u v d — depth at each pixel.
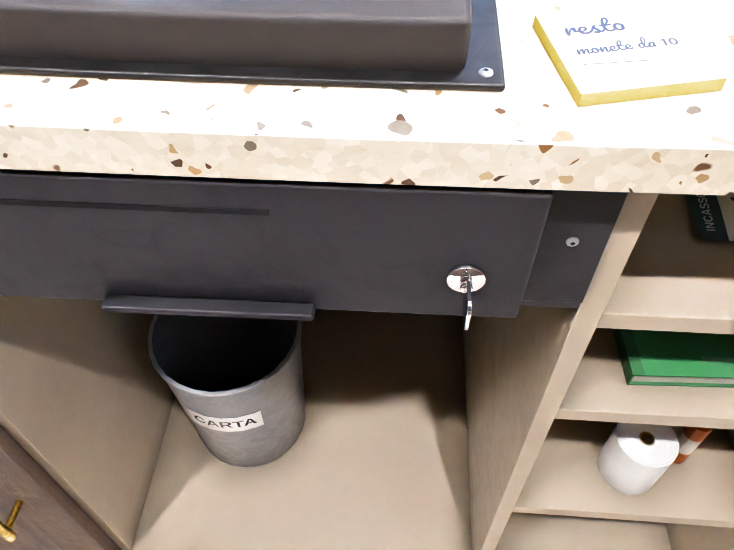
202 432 0.978
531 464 0.661
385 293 0.418
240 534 0.990
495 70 0.346
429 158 0.327
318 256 0.394
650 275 0.488
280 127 0.326
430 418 1.107
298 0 0.332
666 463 0.714
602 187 0.335
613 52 0.349
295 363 0.917
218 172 0.343
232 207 0.365
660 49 0.350
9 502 0.784
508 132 0.322
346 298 0.425
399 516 1.005
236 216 0.371
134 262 0.409
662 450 0.723
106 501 0.883
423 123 0.327
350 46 0.337
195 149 0.332
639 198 0.373
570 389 0.591
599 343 0.622
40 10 0.334
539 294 0.439
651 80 0.333
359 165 0.333
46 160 0.344
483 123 0.327
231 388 1.141
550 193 0.345
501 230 0.367
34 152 0.340
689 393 0.588
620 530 0.991
